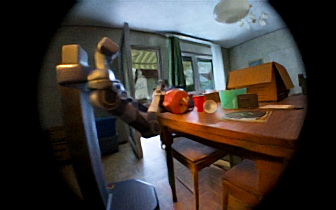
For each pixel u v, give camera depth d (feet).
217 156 2.814
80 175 1.787
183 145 3.223
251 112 1.730
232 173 1.830
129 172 4.635
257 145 0.963
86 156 1.837
